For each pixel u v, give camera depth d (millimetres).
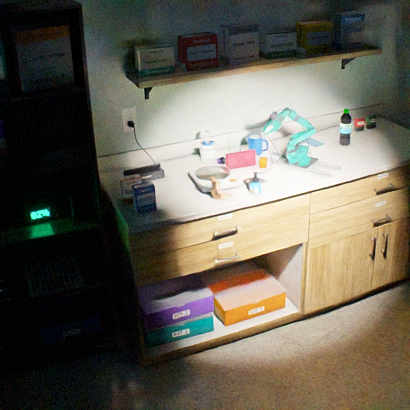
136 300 2511
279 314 2915
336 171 2770
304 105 3272
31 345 2707
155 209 2476
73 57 2569
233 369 2685
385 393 2436
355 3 3217
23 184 2746
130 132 2904
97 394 2533
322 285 2914
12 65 2568
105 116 2828
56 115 2718
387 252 3044
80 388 2570
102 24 2692
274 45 2905
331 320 3004
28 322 2887
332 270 2909
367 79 3403
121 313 2969
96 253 2936
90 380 2626
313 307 2938
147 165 2805
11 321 2867
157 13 2783
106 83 2782
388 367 2603
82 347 2769
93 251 2978
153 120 2934
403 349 2717
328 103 3336
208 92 3011
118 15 2710
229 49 2803
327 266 2886
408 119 3634
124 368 2712
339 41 3063
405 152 2944
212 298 2759
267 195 2565
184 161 2973
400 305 3071
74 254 2951
